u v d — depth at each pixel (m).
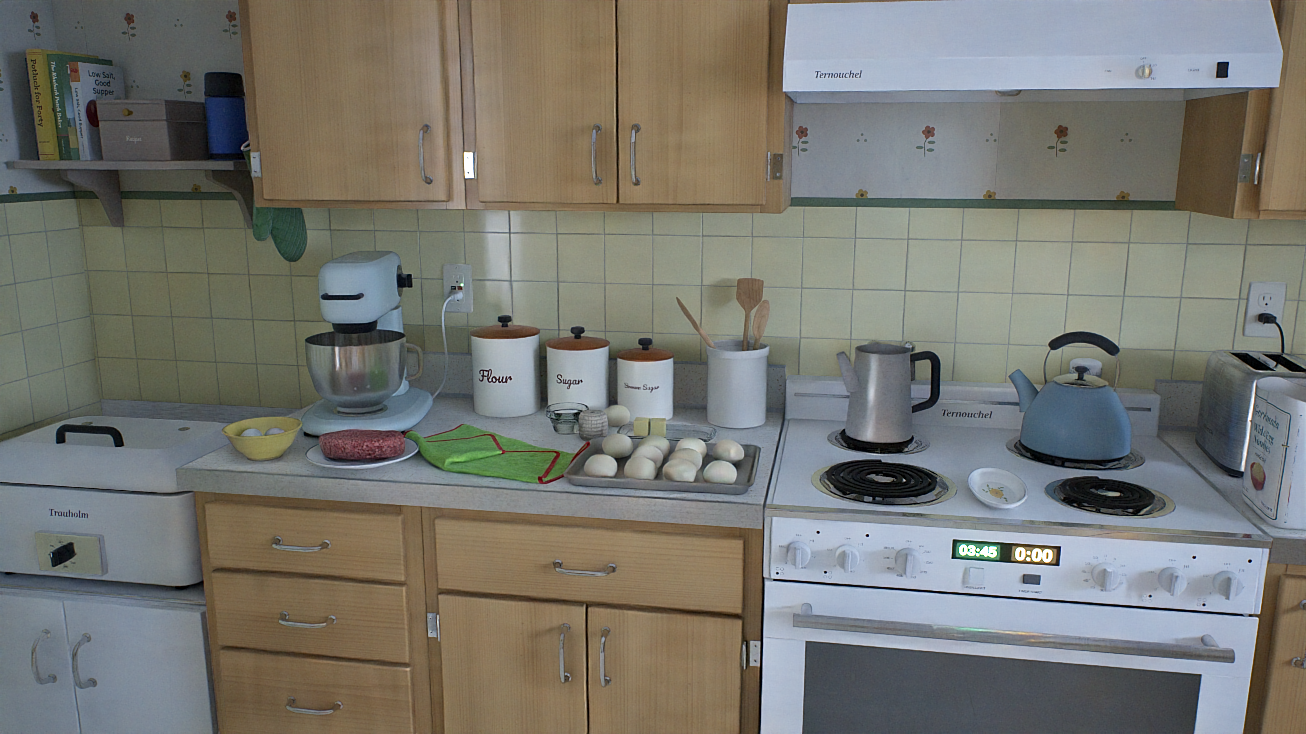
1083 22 1.622
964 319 2.145
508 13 1.843
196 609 1.987
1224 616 1.542
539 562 1.758
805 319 2.206
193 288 2.458
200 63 2.332
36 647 2.019
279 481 1.800
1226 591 1.513
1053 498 1.678
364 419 2.035
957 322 2.149
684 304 2.247
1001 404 2.096
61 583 2.097
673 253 2.227
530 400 2.202
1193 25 1.588
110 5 2.342
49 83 2.214
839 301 2.184
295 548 1.801
